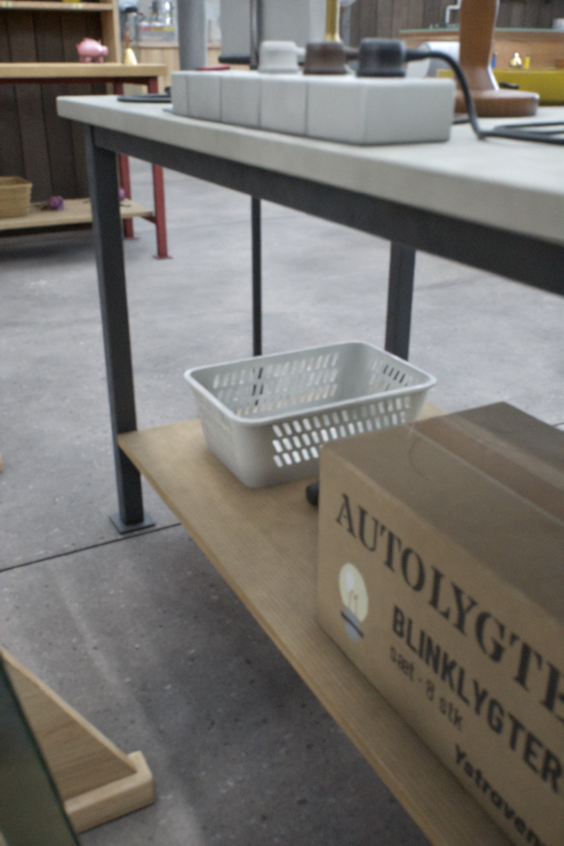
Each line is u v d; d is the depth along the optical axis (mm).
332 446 865
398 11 5172
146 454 1378
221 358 2392
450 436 888
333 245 3800
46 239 3913
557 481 795
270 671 1182
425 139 615
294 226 4215
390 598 803
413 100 597
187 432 1458
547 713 624
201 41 907
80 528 1536
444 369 2312
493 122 811
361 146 597
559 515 736
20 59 3686
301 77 656
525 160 523
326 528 898
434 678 759
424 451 854
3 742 483
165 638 1248
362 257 3578
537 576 650
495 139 650
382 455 846
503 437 886
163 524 1550
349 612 887
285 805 971
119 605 1323
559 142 594
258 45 1640
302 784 999
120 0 8838
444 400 2105
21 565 1429
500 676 668
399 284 1625
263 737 1068
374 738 807
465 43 887
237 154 735
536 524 722
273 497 1245
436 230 561
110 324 1369
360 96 581
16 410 2043
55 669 1185
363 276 3273
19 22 3630
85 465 1771
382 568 805
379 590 819
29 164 3869
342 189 656
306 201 710
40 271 3341
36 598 1339
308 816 957
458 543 694
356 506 828
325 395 1616
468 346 2494
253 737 1068
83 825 930
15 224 3256
